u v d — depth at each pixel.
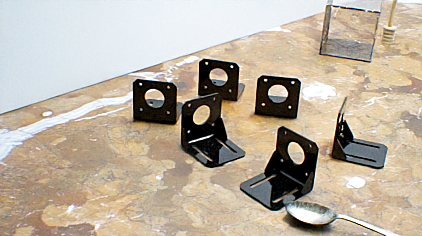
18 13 0.642
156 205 0.534
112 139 0.633
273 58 0.855
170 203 0.538
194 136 0.631
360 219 0.529
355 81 0.796
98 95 0.724
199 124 0.630
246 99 0.733
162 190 0.555
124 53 0.768
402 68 0.843
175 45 0.828
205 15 0.848
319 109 0.718
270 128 0.670
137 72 0.790
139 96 0.656
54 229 0.499
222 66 0.705
